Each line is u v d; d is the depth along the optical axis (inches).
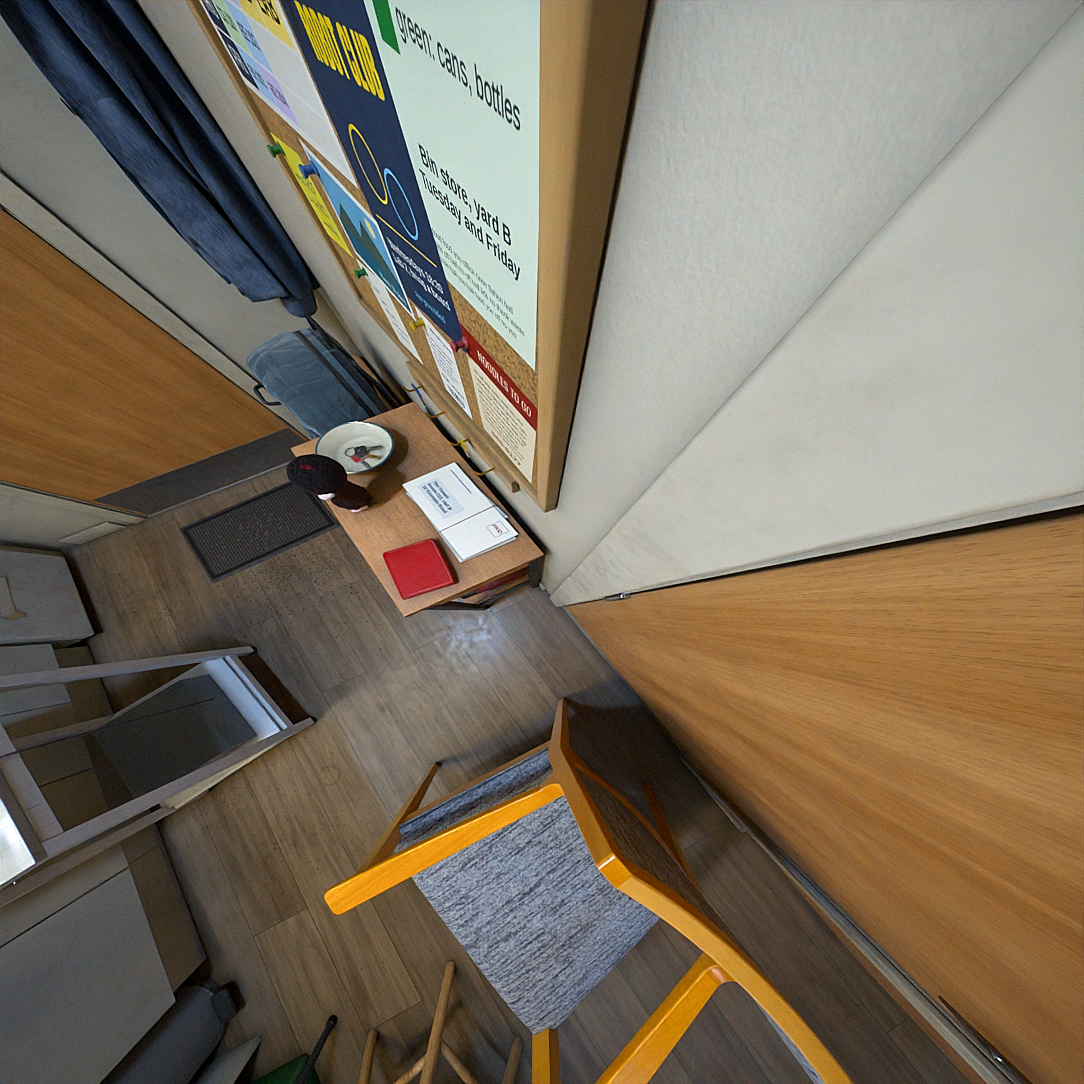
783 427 3.17
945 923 9.57
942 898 8.65
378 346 27.82
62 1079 29.22
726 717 14.55
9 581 48.23
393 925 43.07
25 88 21.90
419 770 48.07
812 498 3.41
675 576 7.50
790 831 19.54
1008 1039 11.72
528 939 29.22
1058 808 4.20
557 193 3.44
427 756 48.57
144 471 51.68
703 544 5.67
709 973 24.15
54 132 23.69
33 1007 30.23
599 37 2.46
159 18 15.44
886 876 11.05
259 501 60.67
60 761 41.54
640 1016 40.16
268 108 9.90
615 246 3.97
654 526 6.73
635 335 4.61
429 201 5.92
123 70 18.40
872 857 10.96
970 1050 15.71
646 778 47.27
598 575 13.82
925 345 2.08
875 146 2.07
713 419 3.81
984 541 3.04
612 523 10.07
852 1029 39.51
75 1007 31.86
